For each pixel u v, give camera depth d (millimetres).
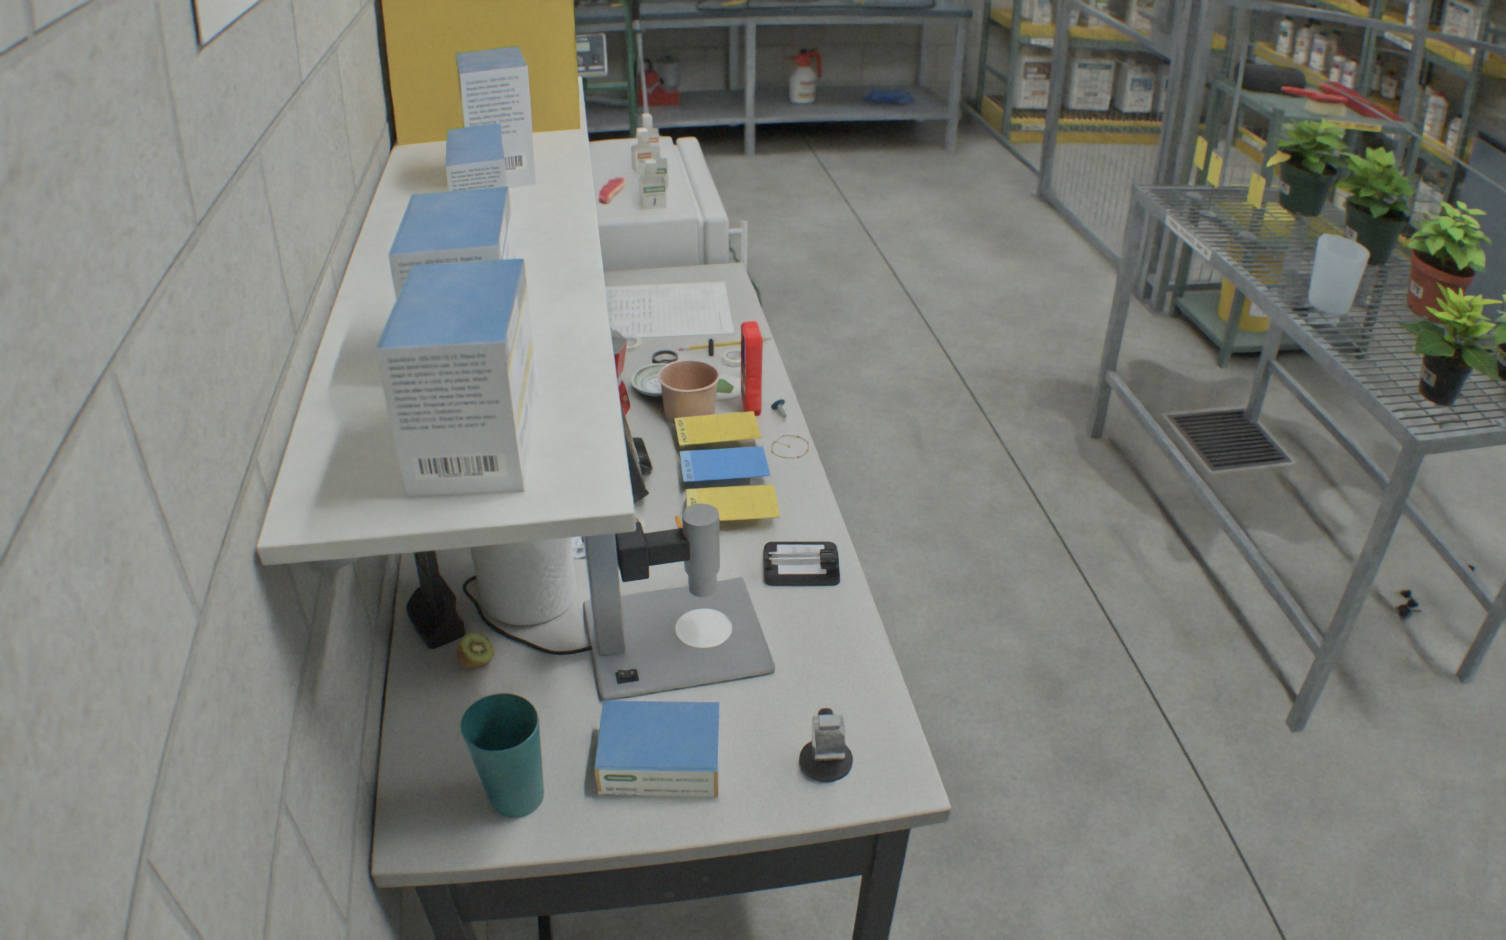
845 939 1789
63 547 485
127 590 563
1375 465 2591
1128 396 2835
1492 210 3367
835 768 1160
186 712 631
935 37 5305
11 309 439
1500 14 3706
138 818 527
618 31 5021
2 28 409
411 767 1152
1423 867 1826
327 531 828
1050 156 4478
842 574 1435
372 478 887
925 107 5066
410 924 1192
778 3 4636
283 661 865
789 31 5169
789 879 1213
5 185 428
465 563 1439
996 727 2194
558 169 1490
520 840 1080
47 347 480
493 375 808
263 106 902
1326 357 1953
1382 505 1818
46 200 476
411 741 1183
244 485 811
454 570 1427
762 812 1120
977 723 2204
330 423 955
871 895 1252
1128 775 2081
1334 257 2006
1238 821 1969
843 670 1292
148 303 627
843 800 1134
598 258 1242
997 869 1906
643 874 1158
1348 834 1918
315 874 855
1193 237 2399
